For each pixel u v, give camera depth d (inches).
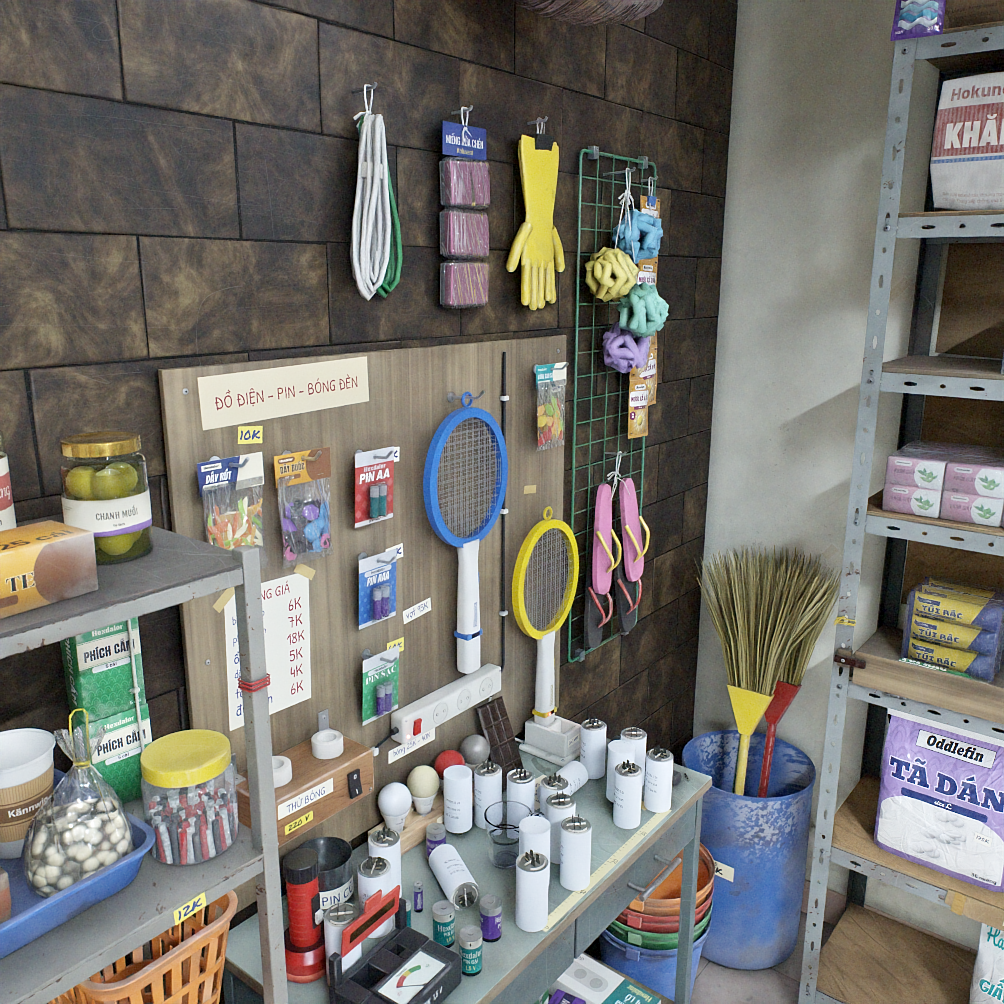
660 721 98.80
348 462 55.28
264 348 50.24
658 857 65.45
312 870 49.23
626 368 74.23
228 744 38.39
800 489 92.64
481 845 62.26
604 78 71.90
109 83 41.24
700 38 82.78
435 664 64.98
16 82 38.17
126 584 32.57
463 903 55.35
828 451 90.10
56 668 43.55
